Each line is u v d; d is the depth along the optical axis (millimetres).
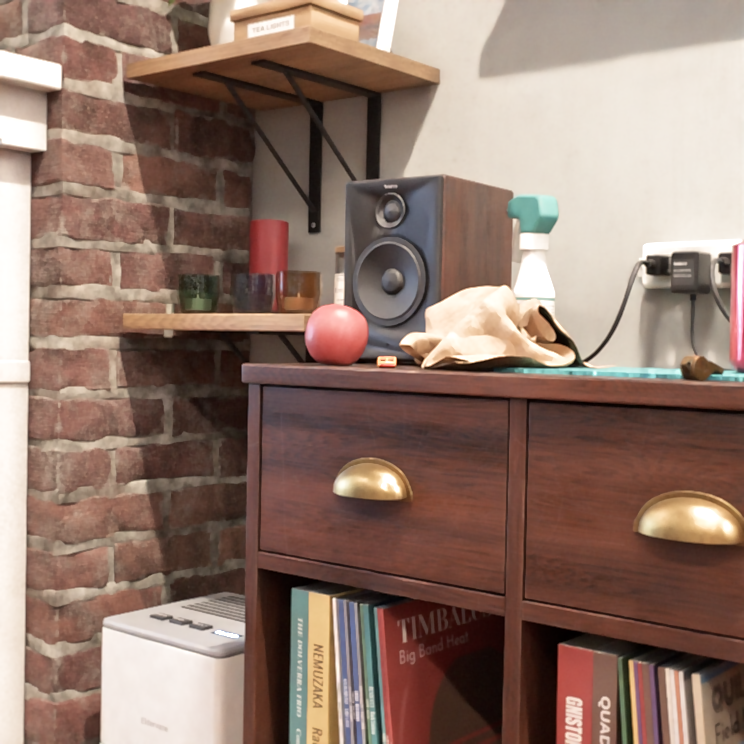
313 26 1430
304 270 1812
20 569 1634
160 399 1741
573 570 1025
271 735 1301
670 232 1423
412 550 1139
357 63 1529
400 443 1148
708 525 923
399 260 1331
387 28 1605
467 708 1288
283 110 1838
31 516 1639
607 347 1479
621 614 996
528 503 1054
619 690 1024
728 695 1014
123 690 1538
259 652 1282
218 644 1448
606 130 1478
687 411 957
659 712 1001
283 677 1314
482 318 1165
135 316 1639
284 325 1454
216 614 1603
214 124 1802
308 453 1226
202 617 1586
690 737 982
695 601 953
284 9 1483
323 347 1240
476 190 1354
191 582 1798
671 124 1422
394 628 1200
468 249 1343
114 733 1551
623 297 1331
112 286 1661
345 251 1373
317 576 1218
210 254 1810
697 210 1401
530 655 1074
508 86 1571
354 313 1248
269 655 1295
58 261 1595
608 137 1476
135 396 1702
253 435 1275
